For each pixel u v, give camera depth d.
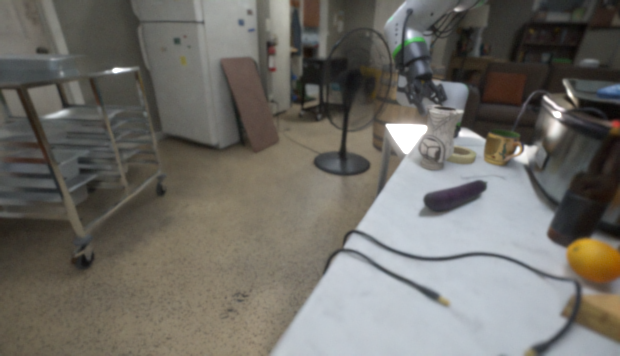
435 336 0.357
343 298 0.405
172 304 1.228
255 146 2.838
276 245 1.600
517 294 0.422
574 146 0.579
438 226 0.573
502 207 0.649
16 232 1.627
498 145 0.841
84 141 1.750
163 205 1.933
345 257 0.482
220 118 2.783
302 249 1.576
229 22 2.617
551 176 0.638
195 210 1.891
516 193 0.713
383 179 1.606
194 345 1.069
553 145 0.652
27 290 1.269
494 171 0.833
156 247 1.552
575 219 0.499
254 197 2.070
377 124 2.939
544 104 0.762
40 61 1.350
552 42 5.157
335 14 6.308
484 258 0.491
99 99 1.419
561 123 0.615
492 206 0.651
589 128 0.538
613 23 4.838
